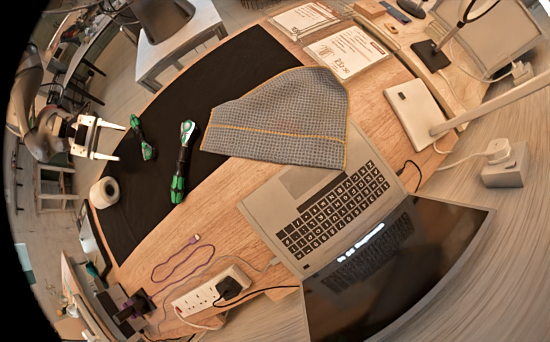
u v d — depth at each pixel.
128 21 0.525
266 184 0.349
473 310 0.078
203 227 0.343
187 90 0.383
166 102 0.377
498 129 0.277
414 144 0.374
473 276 0.115
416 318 0.127
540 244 0.052
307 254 0.333
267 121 0.376
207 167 0.360
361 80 0.403
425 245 0.197
